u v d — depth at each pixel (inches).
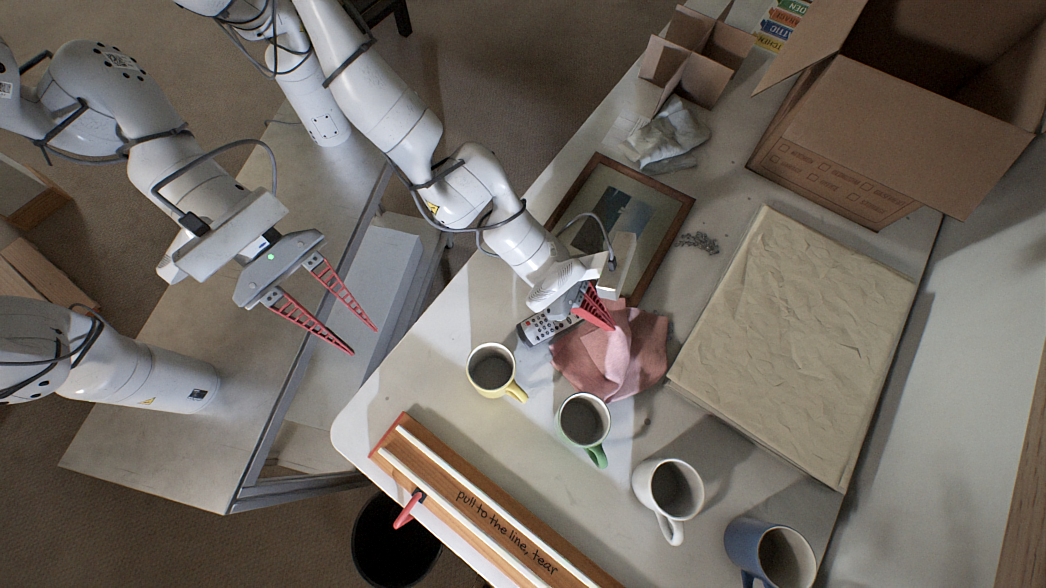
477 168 18.09
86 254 64.69
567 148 36.13
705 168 35.30
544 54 82.58
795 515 25.02
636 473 25.00
